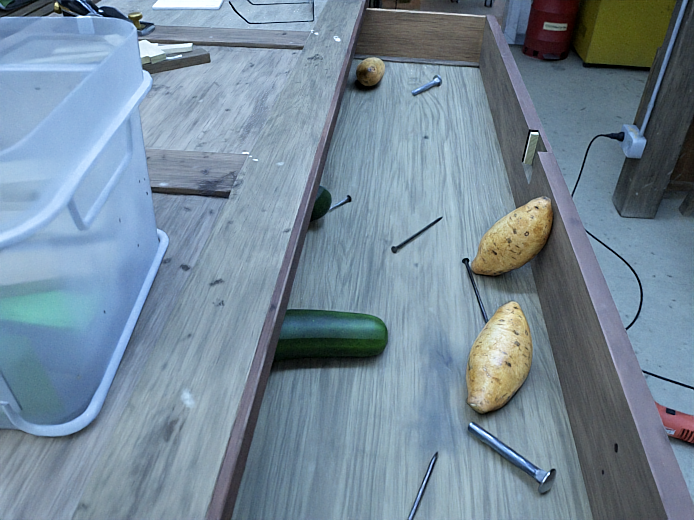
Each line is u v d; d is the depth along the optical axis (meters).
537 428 0.489
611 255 2.100
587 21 3.695
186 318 0.402
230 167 0.577
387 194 0.787
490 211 0.762
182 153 0.600
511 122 0.844
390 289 0.629
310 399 0.507
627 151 2.154
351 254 0.677
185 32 0.940
